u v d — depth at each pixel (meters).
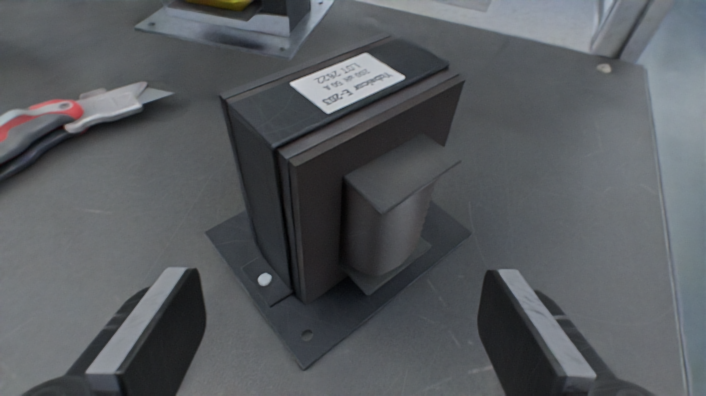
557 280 0.210
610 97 0.330
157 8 0.406
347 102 0.138
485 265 0.214
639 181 0.263
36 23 0.374
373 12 0.421
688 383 0.180
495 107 0.313
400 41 0.170
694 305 1.043
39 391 0.061
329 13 0.415
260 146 0.129
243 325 0.186
